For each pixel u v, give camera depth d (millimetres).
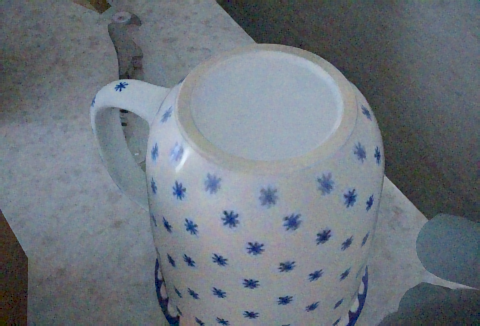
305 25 570
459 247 115
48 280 252
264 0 620
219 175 163
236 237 167
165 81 318
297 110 176
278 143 168
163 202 177
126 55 328
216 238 169
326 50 556
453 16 396
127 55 328
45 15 369
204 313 206
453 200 480
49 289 249
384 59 484
